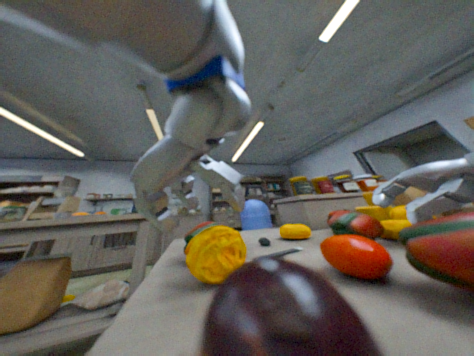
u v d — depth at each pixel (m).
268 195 3.492
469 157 0.194
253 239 0.364
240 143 2.798
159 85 1.435
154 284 0.160
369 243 0.140
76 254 1.855
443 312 0.091
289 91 1.637
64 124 1.883
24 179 2.264
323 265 0.175
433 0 0.970
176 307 0.117
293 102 1.814
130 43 0.055
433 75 1.422
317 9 0.969
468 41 1.251
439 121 1.729
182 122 0.102
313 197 0.473
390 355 0.068
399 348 0.071
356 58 1.321
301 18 1.009
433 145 3.274
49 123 1.843
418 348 0.070
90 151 2.646
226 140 2.638
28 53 1.086
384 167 2.555
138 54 0.062
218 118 0.098
